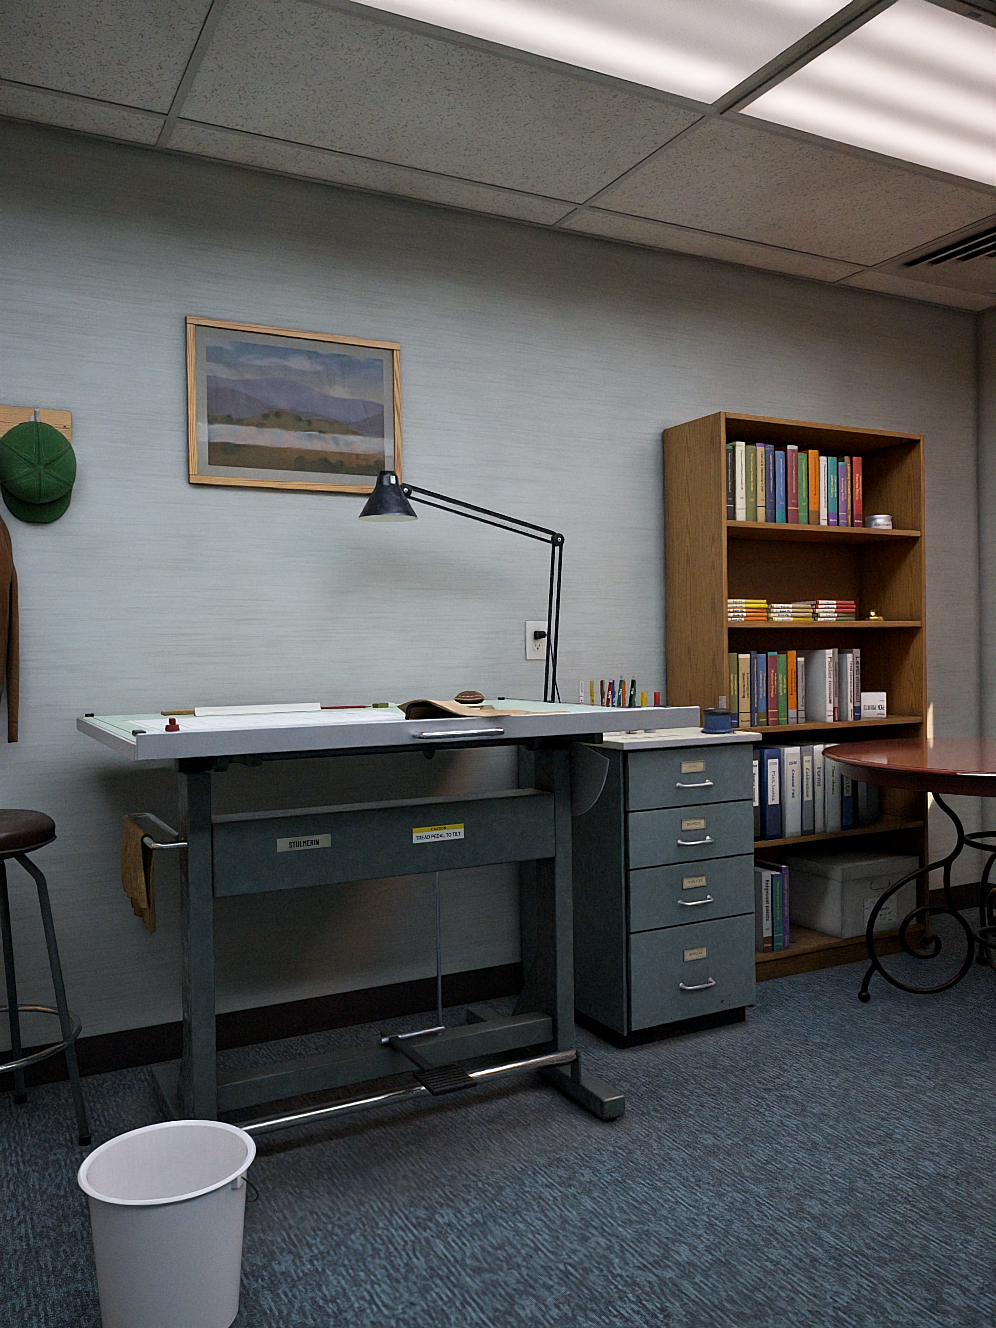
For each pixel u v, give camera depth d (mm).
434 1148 2281
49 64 2371
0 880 2456
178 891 2811
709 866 2898
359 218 3039
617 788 2792
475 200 3122
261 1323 1694
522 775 3256
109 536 2725
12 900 2623
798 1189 2085
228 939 2874
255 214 2898
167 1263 1599
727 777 2926
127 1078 2686
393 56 2360
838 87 2507
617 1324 1678
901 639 3773
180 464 2808
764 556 3730
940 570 4182
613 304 3450
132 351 2749
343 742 1962
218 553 2856
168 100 2533
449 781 3182
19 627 2627
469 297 3205
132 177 2747
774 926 3402
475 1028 2506
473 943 3223
